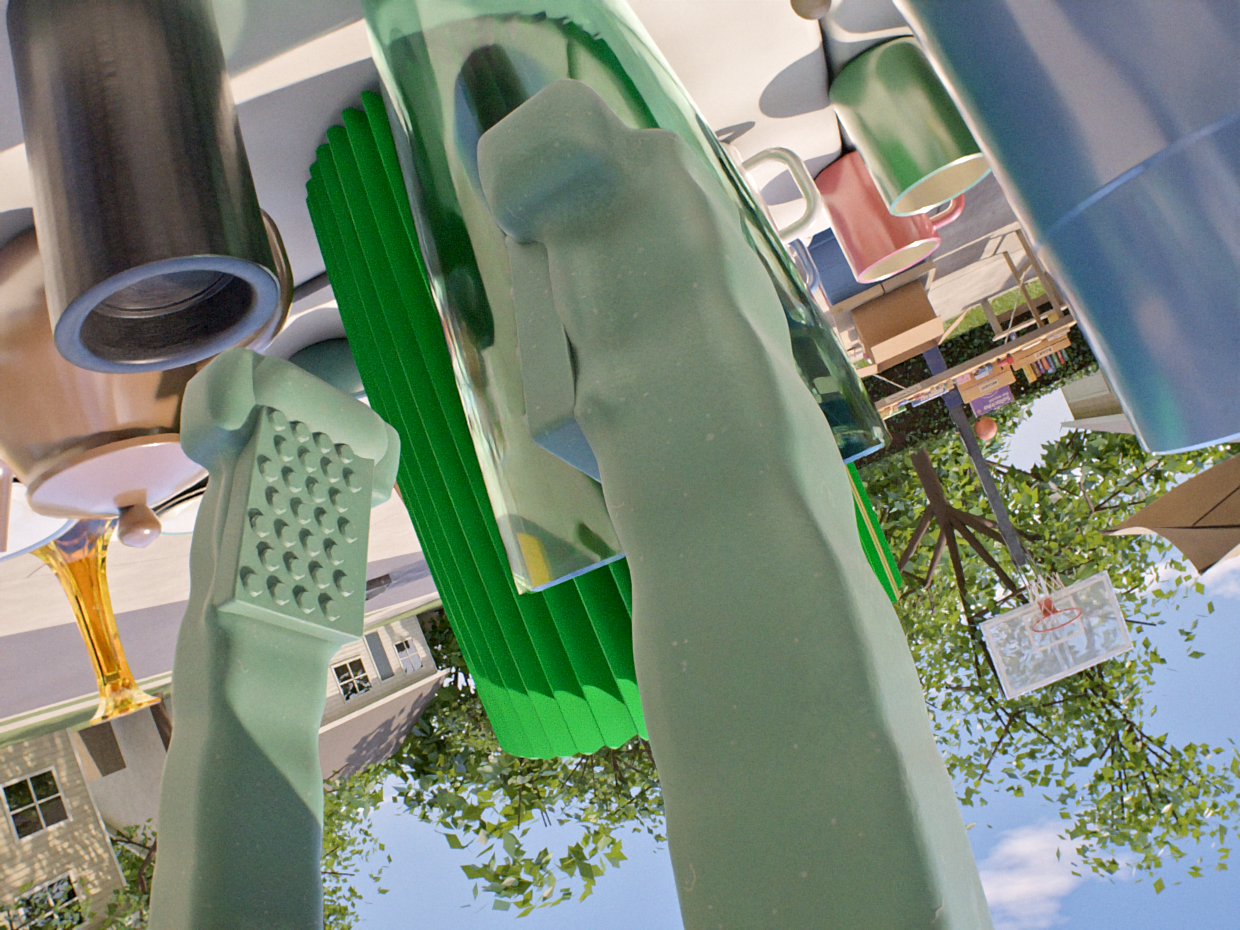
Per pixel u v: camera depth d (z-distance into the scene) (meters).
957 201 0.592
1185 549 3.430
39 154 0.178
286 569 0.097
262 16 0.245
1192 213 0.132
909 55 0.431
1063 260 0.169
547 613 0.296
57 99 0.176
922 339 2.841
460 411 0.303
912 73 0.429
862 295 2.894
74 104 0.176
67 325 0.176
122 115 0.178
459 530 0.312
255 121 0.299
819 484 0.058
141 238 0.172
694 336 0.063
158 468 0.302
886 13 0.405
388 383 0.330
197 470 0.331
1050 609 6.560
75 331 0.181
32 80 0.180
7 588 3.302
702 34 0.371
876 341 2.926
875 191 0.588
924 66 0.431
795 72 0.442
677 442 0.059
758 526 0.053
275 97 0.291
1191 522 4.364
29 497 0.278
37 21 0.181
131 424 0.285
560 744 0.290
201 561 0.101
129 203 0.173
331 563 0.104
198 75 0.198
